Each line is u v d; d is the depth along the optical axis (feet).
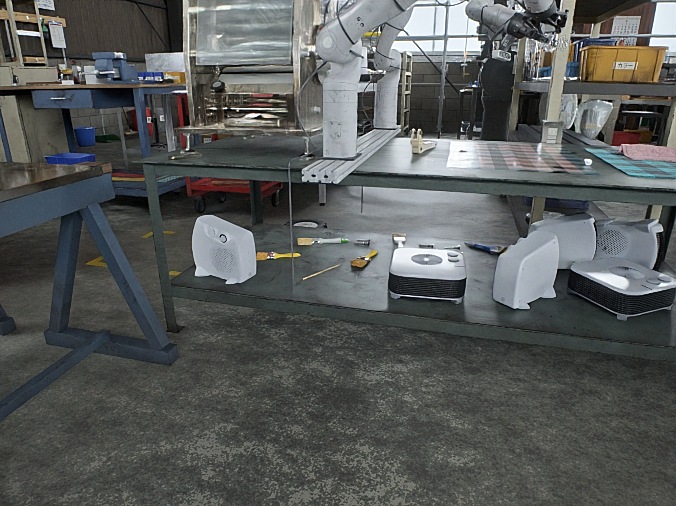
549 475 3.395
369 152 4.838
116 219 9.806
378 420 3.978
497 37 20.134
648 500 3.164
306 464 3.512
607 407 4.111
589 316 4.479
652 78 5.997
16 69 10.282
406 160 4.605
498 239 8.571
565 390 4.351
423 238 6.726
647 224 5.080
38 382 4.020
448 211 10.419
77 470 3.425
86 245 8.236
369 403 4.191
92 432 3.810
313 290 5.049
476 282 5.252
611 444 3.681
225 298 5.018
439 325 4.453
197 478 3.376
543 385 4.427
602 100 15.965
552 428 3.868
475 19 5.412
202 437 3.775
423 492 3.265
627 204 11.102
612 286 4.405
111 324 5.540
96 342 4.696
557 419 3.972
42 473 3.389
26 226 3.683
